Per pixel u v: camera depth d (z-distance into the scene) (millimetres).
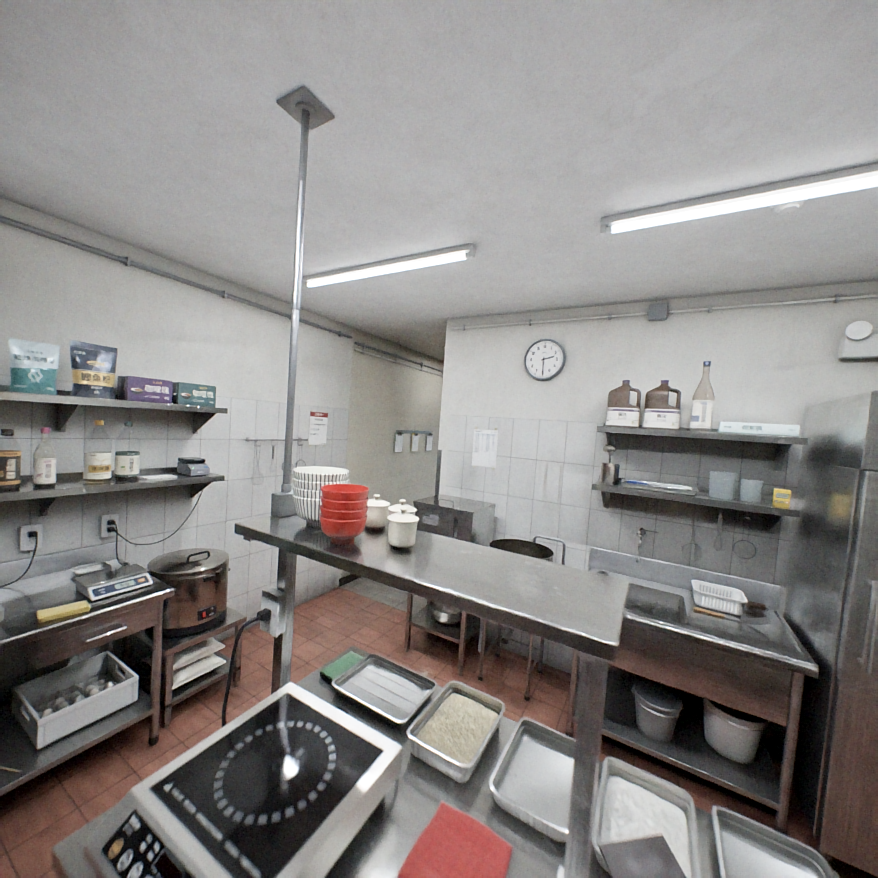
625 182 1326
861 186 1186
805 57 862
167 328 2335
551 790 960
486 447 3015
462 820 862
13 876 1345
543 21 825
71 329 1960
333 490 973
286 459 1139
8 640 1409
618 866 748
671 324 2383
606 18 811
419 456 4945
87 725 1756
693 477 2328
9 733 1688
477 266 2099
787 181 1260
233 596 2860
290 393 1130
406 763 1008
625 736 1992
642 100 1001
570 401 2692
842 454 1610
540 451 2801
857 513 1455
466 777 958
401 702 1226
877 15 770
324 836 706
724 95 970
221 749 871
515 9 806
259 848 678
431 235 1792
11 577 1837
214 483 2665
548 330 2768
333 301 2911
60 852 757
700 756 1898
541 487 2799
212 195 1586
